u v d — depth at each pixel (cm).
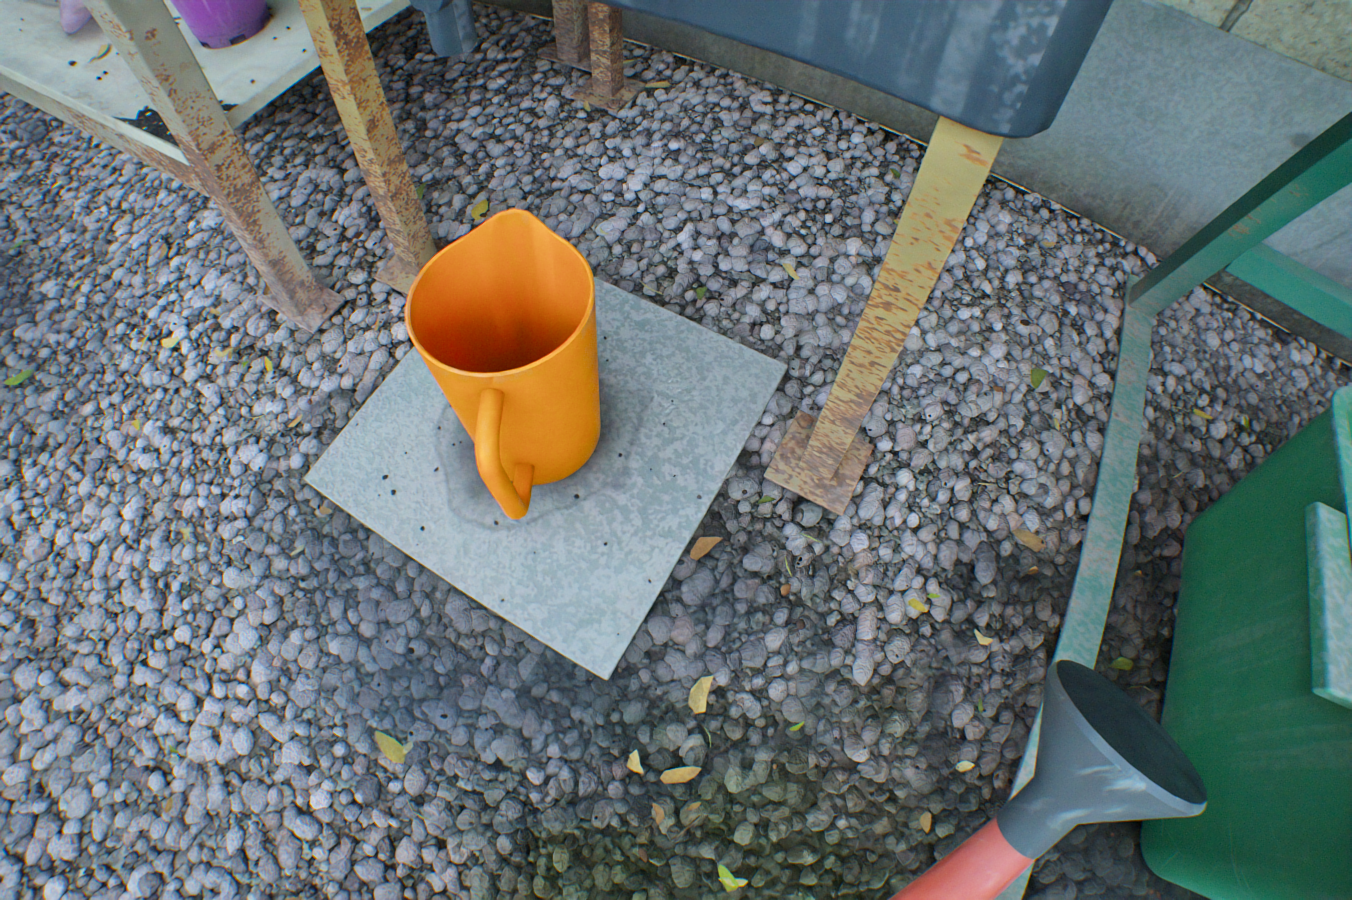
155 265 62.8
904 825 40.5
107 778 38.1
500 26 86.0
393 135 48.7
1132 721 19.3
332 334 58.1
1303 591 33.3
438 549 48.2
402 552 48.8
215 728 40.8
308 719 42.0
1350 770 25.8
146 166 70.6
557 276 44.7
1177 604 48.4
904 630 47.7
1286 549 36.2
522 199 68.3
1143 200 65.2
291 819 37.9
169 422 53.2
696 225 67.3
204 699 41.7
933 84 22.2
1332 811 25.8
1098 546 50.2
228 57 49.3
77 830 36.1
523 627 45.7
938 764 42.5
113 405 53.8
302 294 57.7
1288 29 45.3
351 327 59.3
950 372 59.2
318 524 49.5
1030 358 60.9
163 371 55.6
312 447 52.3
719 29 24.8
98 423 52.4
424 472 51.3
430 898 36.7
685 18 25.1
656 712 44.2
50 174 70.7
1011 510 52.6
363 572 47.9
